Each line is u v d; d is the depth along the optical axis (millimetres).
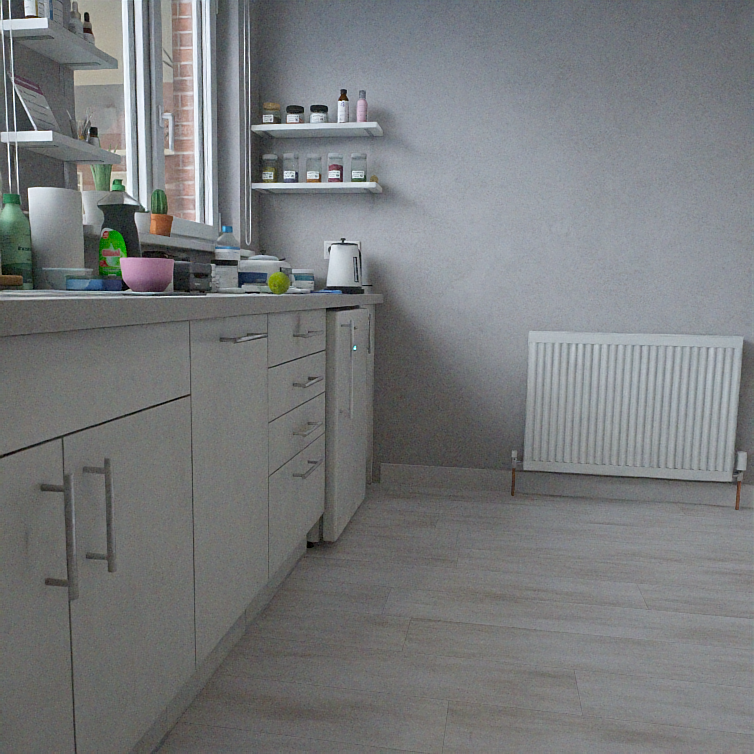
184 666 1354
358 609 2027
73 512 903
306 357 2129
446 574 2289
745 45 2865
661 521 2861
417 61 3091
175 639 1310
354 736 1450
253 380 1675
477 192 3116
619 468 3060
